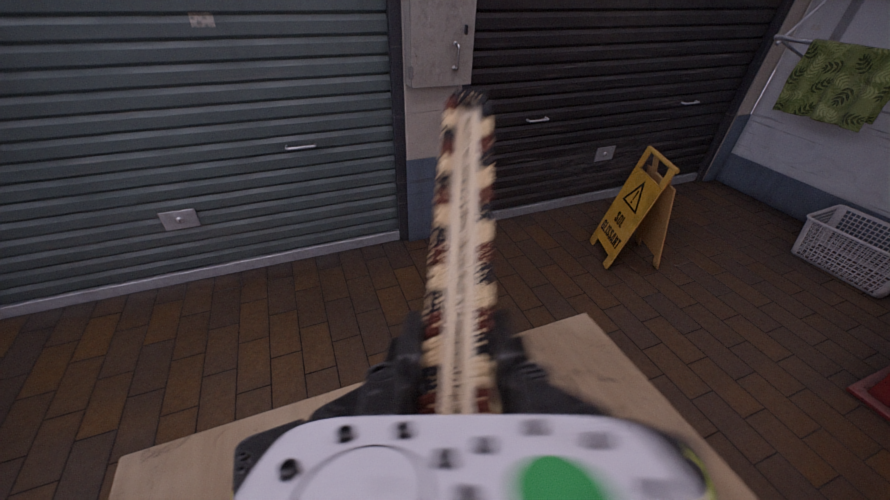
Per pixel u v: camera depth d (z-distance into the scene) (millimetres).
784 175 2482
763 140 2561
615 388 541
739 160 2715
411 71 1505
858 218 2186
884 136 2031
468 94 224
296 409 502
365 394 118
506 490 73
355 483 76
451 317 167
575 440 87
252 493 77
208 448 460
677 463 98
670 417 508
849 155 2176
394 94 1642
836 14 2105
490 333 169
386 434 91
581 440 87
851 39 2071
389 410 110
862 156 2127
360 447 87
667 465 81
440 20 1434
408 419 97
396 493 73
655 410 516
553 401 112
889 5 1919
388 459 82
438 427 93
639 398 529
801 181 2412
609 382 548
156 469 440
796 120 2371
